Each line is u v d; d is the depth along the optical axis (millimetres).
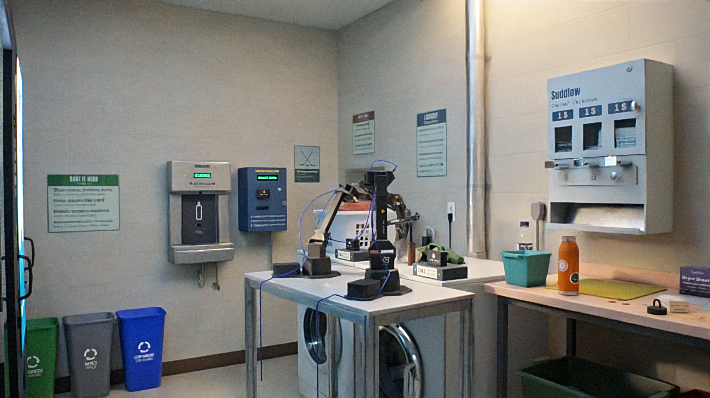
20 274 1892
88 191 3425
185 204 3717
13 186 1621
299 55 4189
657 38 2103
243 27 3951
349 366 2791
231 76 3909
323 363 2958
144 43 3592
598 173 2124
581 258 2428
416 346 2309
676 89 2043
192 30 3758
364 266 2647
